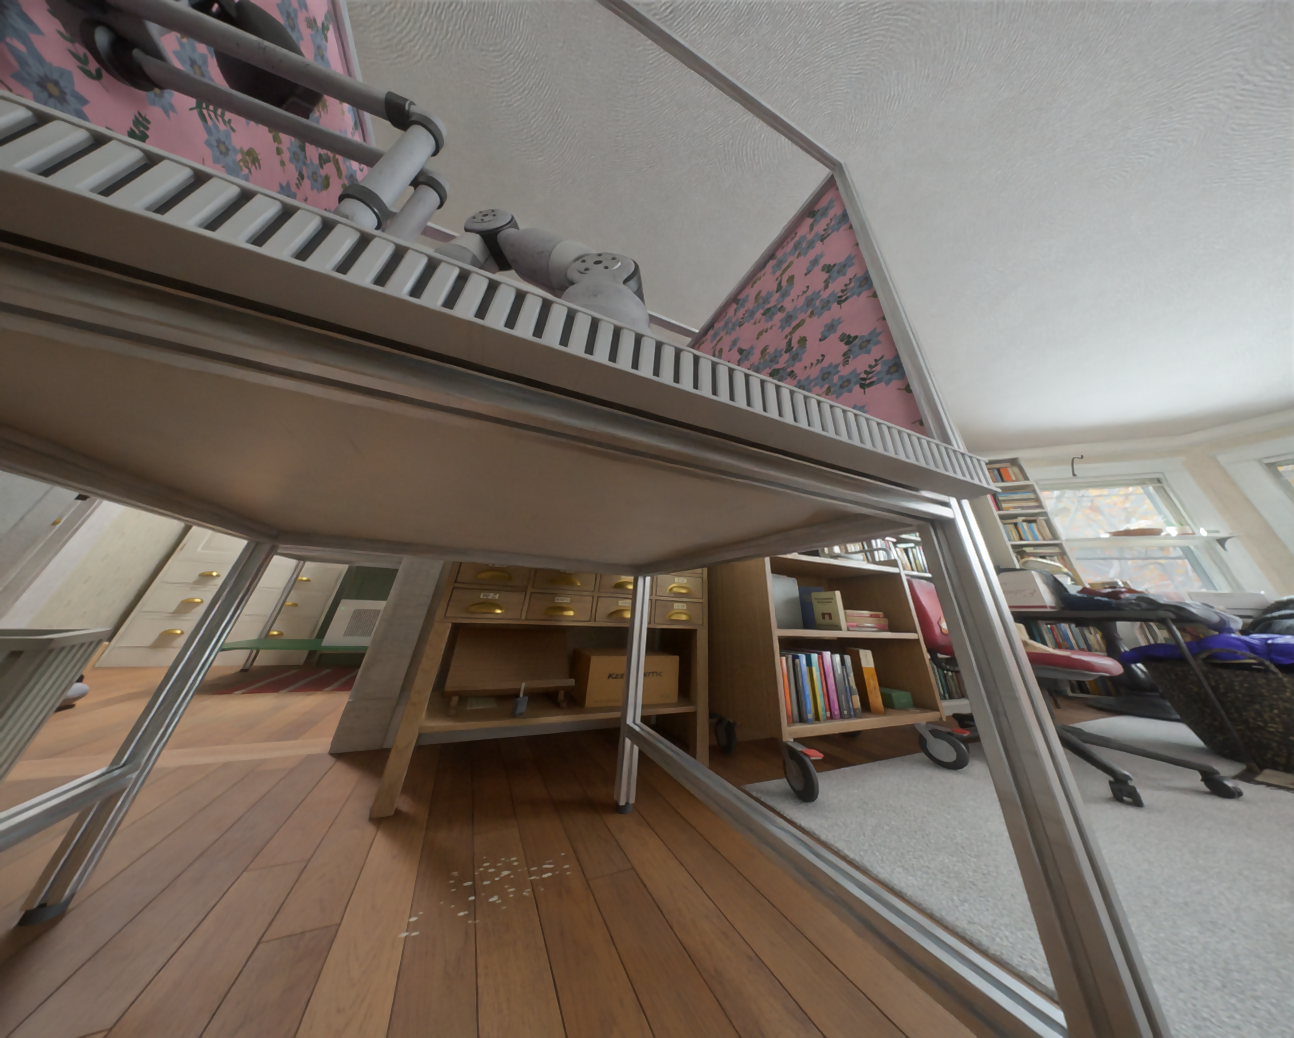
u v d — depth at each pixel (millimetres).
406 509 509
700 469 258
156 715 565
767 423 220
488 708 959
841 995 413
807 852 397
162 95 374
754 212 1498
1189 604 1402
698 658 1135
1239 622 1473
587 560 944
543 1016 378
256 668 2134
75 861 484
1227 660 1293
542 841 663
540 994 400
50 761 878
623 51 1084
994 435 3144
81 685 1310
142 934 449
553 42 1072
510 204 1509
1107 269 1669
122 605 2104
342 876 558
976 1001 254
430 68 1135
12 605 1585
